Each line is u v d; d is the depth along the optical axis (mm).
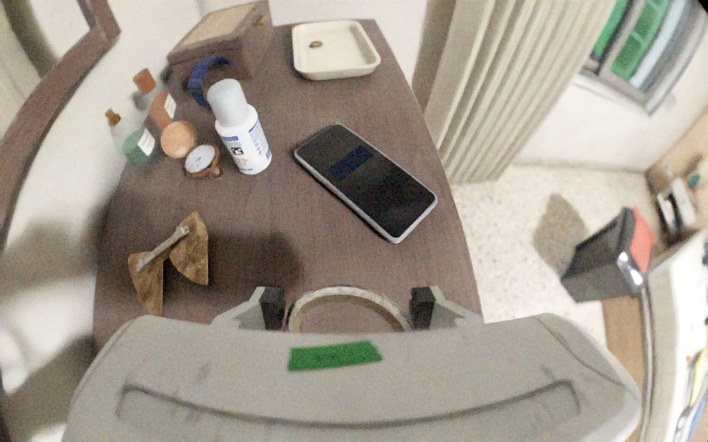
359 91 329
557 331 74
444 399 57
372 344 81
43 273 135
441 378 65
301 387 64
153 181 271
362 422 53
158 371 60
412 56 725
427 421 53
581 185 1324
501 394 55
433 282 225
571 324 74
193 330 82
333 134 281
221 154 284
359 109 313
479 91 732
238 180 268
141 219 249
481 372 65
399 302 218
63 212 176
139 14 241
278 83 340
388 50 384
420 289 131
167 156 287
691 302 382
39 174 131
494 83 676
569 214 1227
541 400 50
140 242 237
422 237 242
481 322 99
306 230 245
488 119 831
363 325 210
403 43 677
